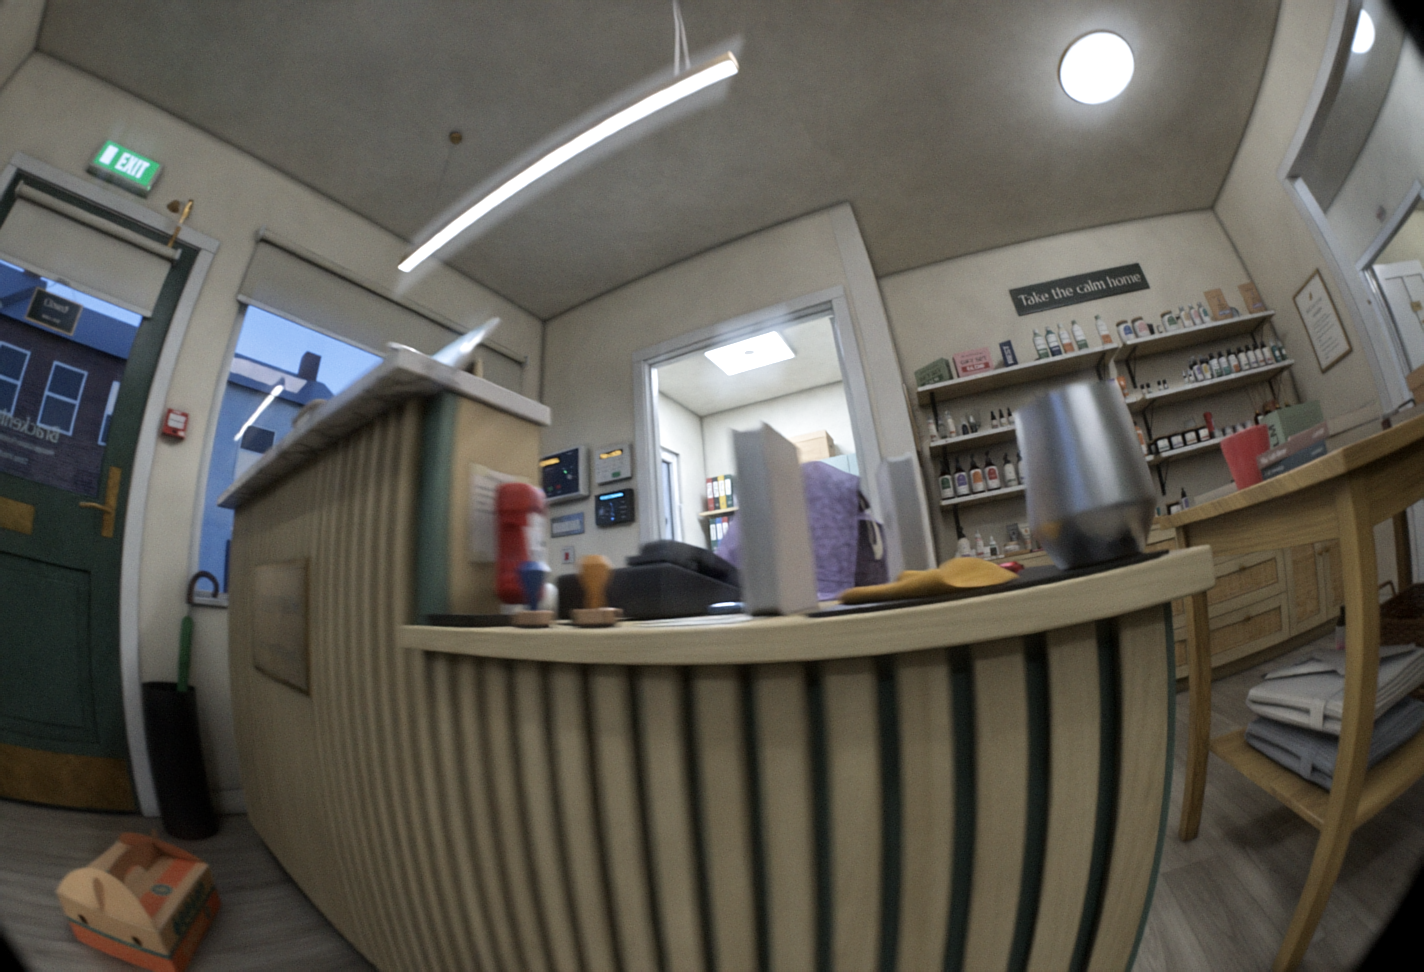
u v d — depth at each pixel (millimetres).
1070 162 1784
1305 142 704
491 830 388
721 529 4361
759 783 304
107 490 858
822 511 757
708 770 306
